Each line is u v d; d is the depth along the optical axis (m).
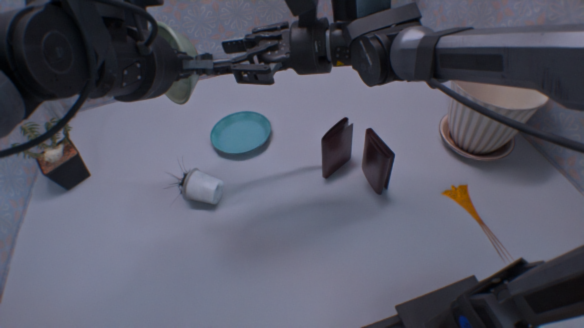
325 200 0.618
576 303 0.192
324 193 0.630
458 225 0.556
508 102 0.642
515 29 0.201
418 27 0.292
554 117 0.598
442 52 0.243
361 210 0.596
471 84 0.663
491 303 0.265
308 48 0.393
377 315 0.466
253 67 0.399
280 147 0.727
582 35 0.146
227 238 0.578
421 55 0.263
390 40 0.314
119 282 0.531
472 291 0.315
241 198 0.638
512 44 0.184
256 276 0.525
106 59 0.238
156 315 0.489
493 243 0.526
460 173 0.635
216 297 0.504
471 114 0.567
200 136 0.775
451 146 0.649
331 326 0.461
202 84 0.933
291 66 0.414
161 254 0.564
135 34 0.286
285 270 0.528
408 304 0.440
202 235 0.586
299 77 0.915
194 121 0.817
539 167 0.627
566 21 0.515
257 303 0.494
